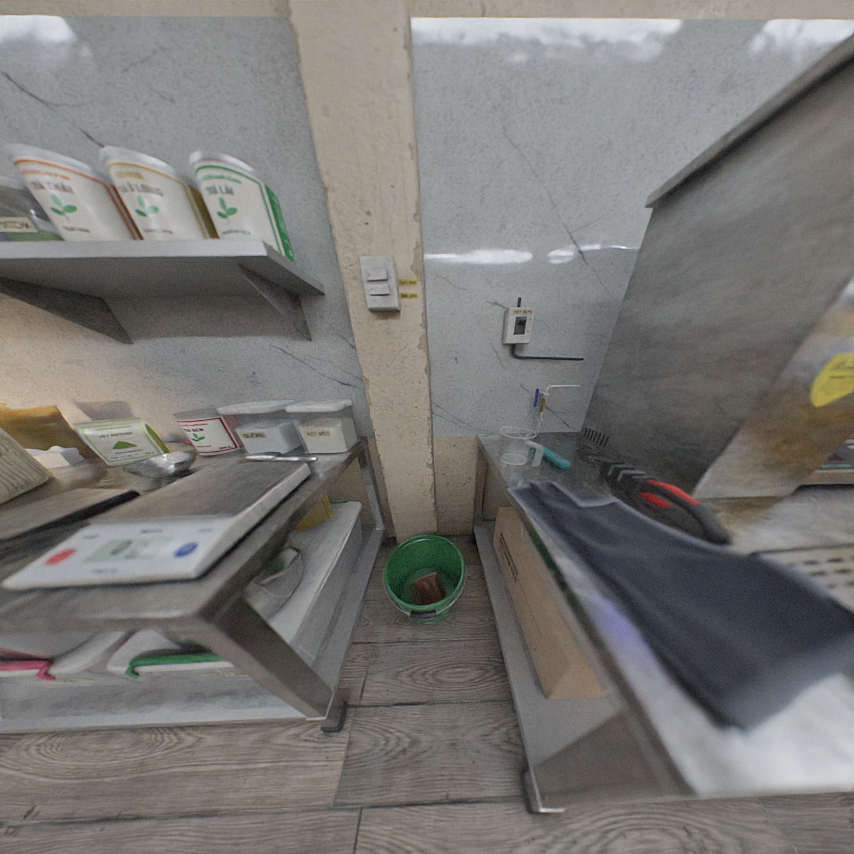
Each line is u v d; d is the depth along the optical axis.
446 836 0.390
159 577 0.246
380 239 0.443
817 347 0.263
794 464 0.354
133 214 0.377
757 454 0.341
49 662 0.386
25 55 0.392
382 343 0.539
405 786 0.437
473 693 0.560
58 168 0.348
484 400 0.737
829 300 0.242
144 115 0.428
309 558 0.599
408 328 0.525
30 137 0.437
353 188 0.407
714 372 0.344
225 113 0.429
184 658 0.385
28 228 0.394
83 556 0.260
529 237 0.533
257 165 0.463
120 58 0.396
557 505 0.352
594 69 0.414
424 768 0.456
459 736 0.495
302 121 0.436
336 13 0.319
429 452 0.703
